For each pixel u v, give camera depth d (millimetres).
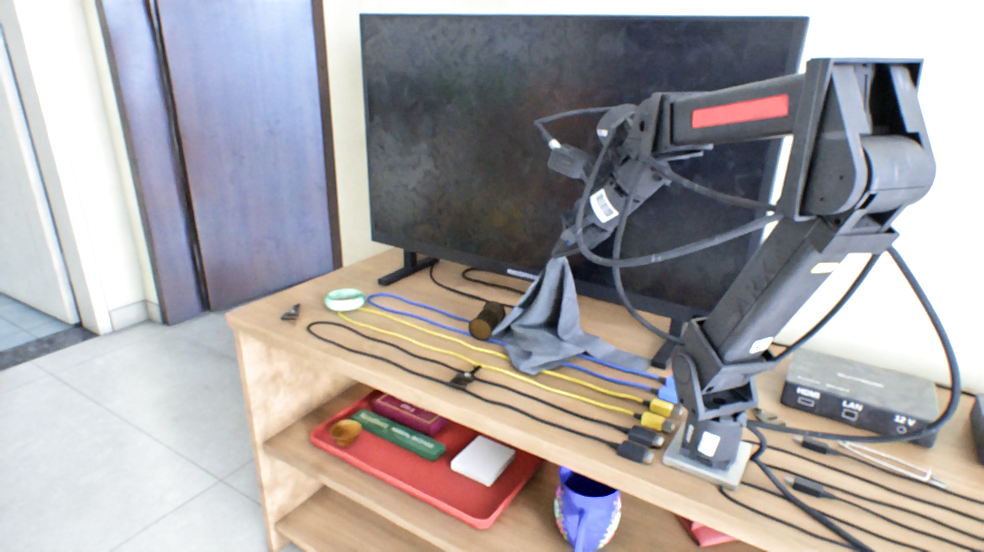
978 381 840
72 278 2000
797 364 799
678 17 762
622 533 915
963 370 845
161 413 1622
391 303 1040
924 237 820
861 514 598
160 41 1861
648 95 813
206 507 1306
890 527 583
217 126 2043
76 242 1894
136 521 1262
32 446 1478
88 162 1868
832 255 488
